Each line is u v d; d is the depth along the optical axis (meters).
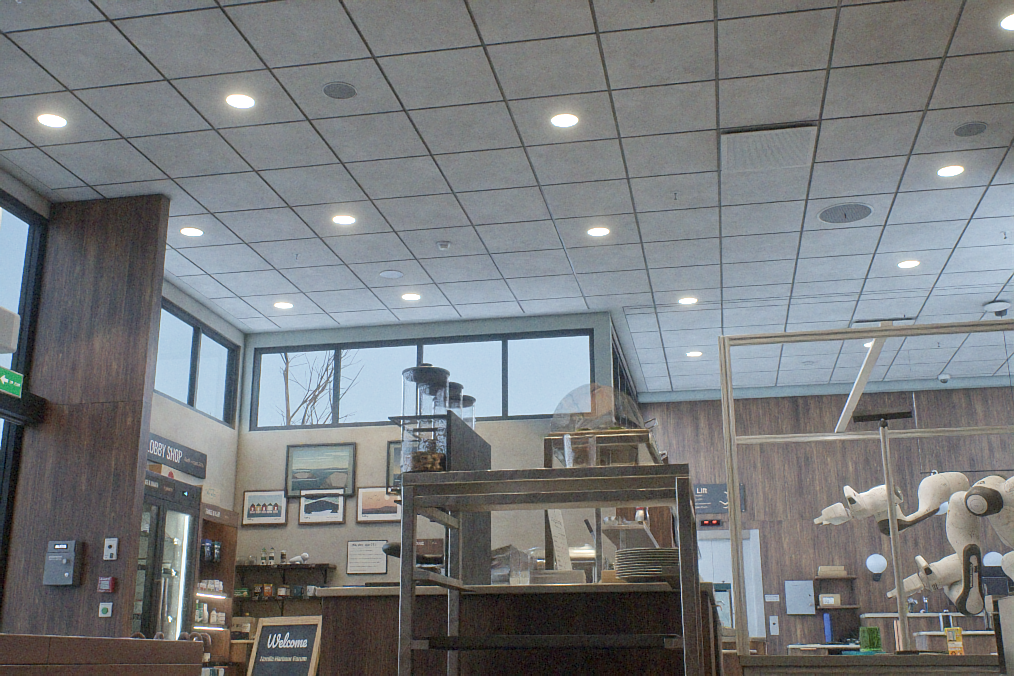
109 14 5.546
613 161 7.187
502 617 2.468
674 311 10.286
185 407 9.633
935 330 3.358
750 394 13.100
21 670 3.077
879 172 7.357
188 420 9.674
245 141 6.901
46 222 7.773
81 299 7.548
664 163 7.218
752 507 12.860
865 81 6.202
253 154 7.078
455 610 2.423
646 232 8.378
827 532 12.620
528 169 7.302
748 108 6.502
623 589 2.422
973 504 3.742
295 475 10.418
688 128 6.745
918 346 11.430
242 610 10.167
